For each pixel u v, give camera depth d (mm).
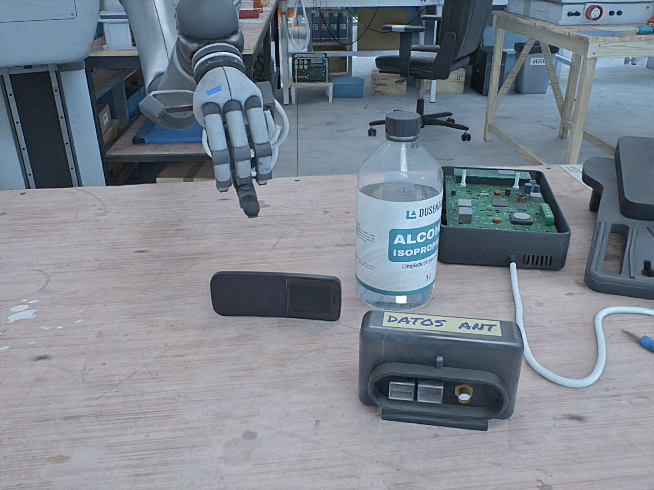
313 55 4929
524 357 559
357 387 523
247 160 653
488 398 471
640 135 4068
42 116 1336
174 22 1105
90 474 439
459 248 709
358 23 5278
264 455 454
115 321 618
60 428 481
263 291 608
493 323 470
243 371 544
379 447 460
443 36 3571
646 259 672
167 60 1064
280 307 615
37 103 1322
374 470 440
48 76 1310
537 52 5011
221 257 743
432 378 457
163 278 697
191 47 693
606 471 438
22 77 1289
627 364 548
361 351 475
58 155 1384
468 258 713
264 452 457
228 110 646
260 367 549
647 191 723
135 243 780
